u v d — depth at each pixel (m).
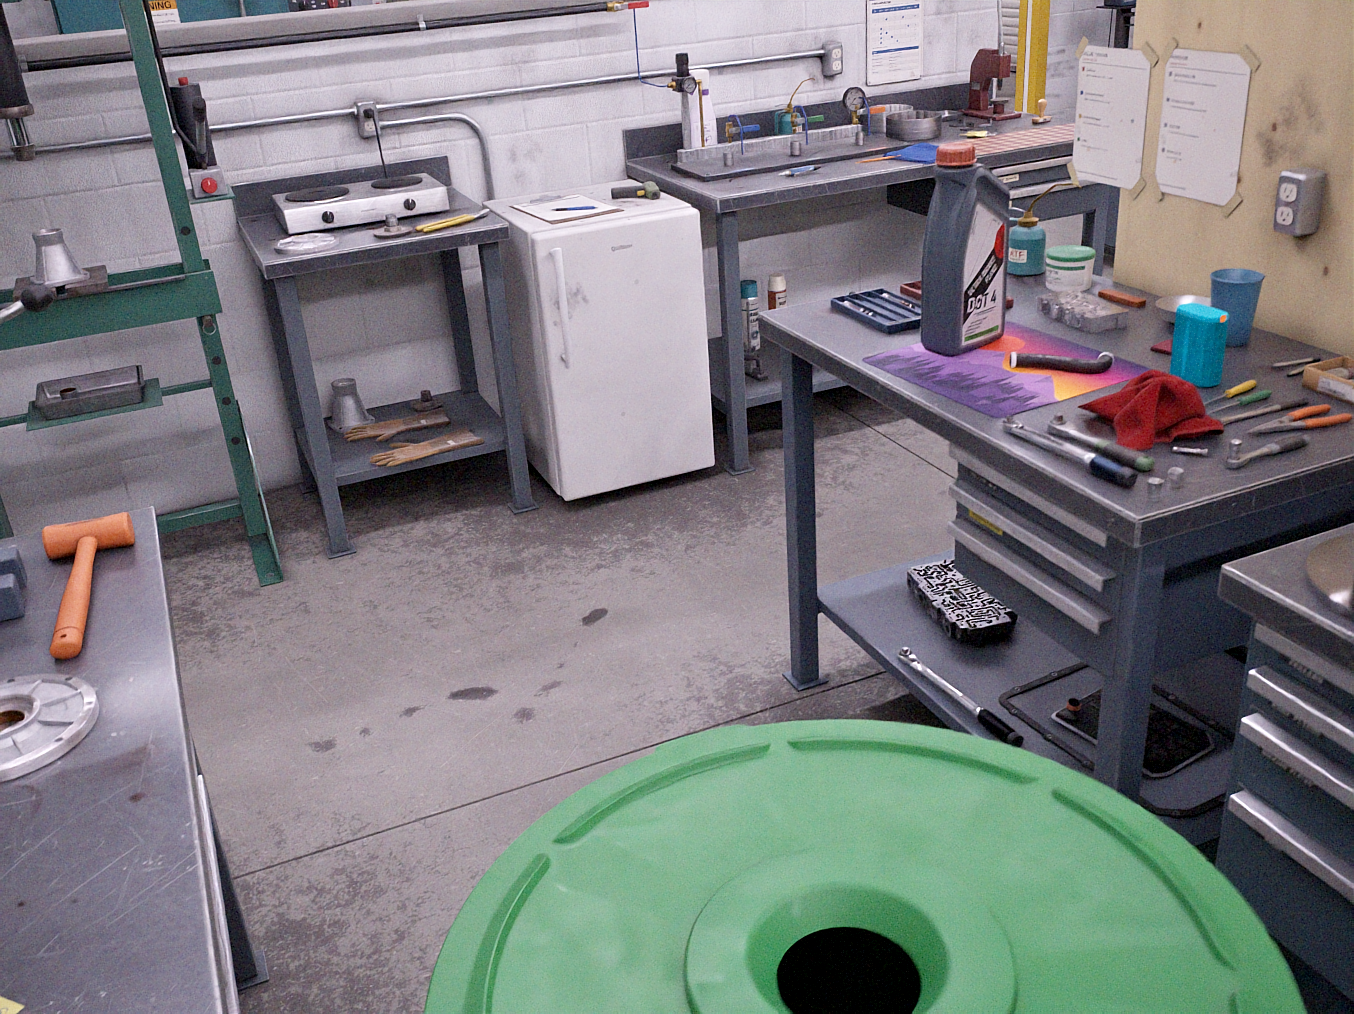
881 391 2.178
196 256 3.353
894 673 2.563
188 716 2.959
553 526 3.737
